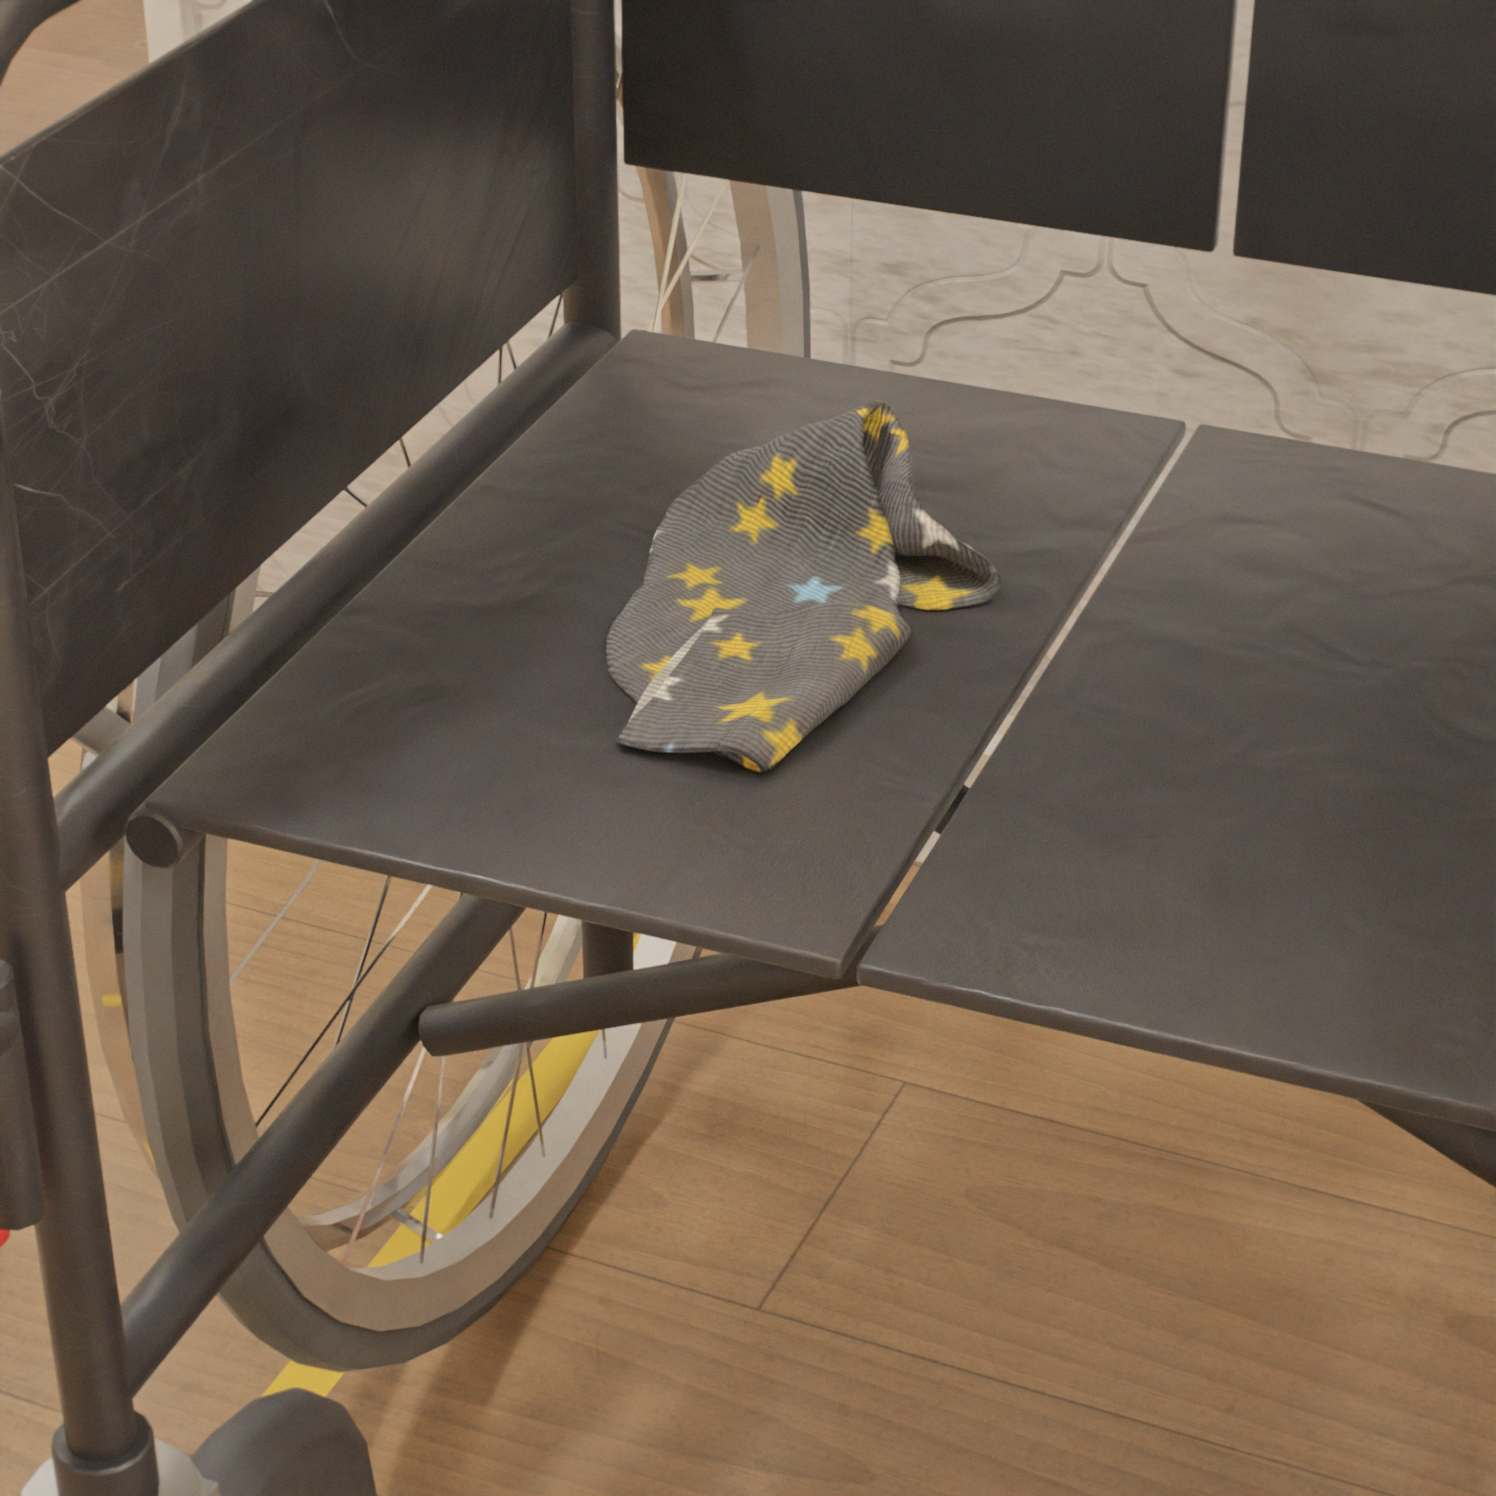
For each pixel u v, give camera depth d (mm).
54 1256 954
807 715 915
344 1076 1114
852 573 995
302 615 1008
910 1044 1596
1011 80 1091
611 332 1195
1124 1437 1361
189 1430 1363
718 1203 1492
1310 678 954
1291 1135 1535
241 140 924
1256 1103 1556
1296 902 854
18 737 861
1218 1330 1418
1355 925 845
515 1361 1400
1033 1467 1346
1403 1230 1475
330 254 989
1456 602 994
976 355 1585
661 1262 1456
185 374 921
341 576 1029
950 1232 1474
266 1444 1100
